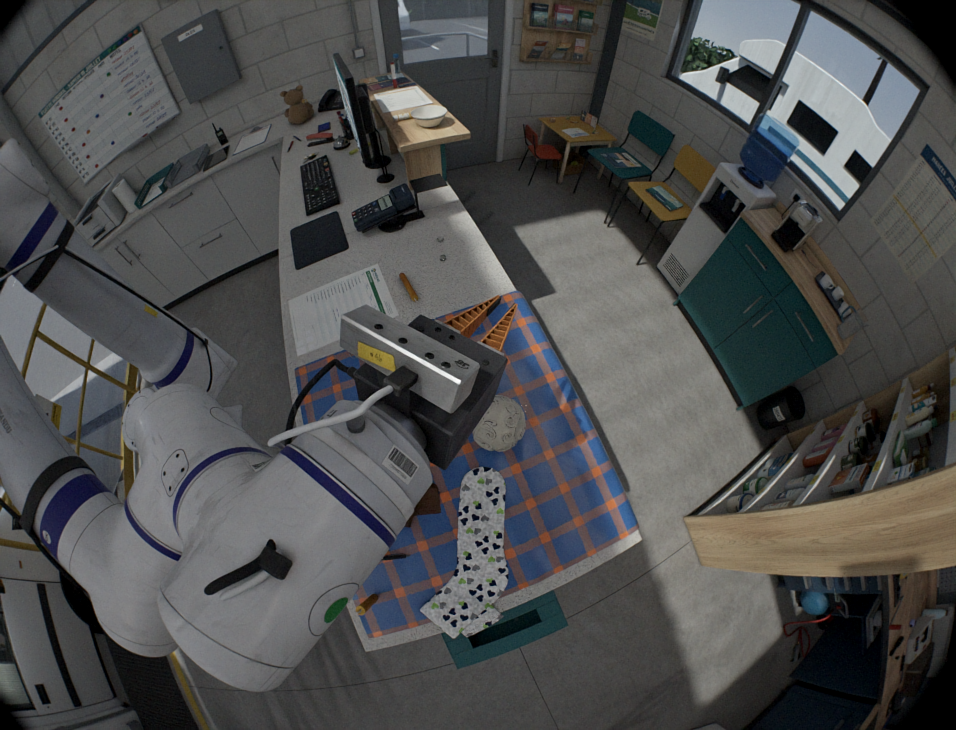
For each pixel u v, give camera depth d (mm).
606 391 1714
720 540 1112
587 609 1237
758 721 628
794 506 702
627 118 1988
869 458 652
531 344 795
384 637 522
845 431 787
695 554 1300
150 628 125
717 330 1624
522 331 812
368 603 503
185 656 995
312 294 883
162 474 159
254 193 1649
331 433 185
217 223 1679
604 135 2167
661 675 1014
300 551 138
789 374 1169
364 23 1249
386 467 184
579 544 602
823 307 904
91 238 1140
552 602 606
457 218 1002
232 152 1398
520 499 648
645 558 1324
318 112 1520
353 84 668
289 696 995
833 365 1117
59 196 889
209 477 157
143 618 124
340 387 760
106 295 328
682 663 1026
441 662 1145
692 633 1101
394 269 912
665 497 1451
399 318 840
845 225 801
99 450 1627
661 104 1616
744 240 1220
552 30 1556
